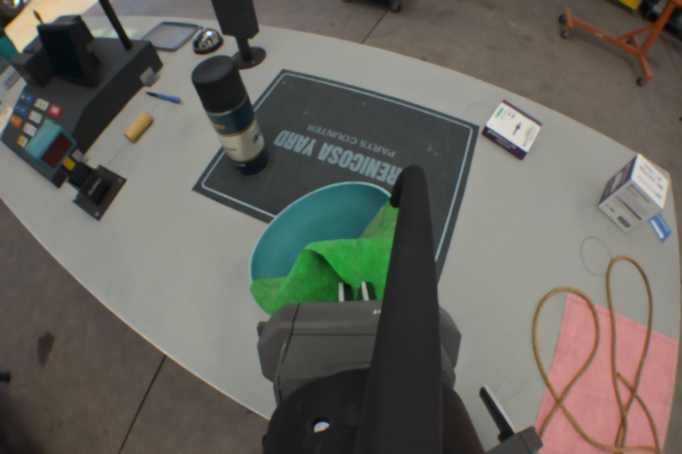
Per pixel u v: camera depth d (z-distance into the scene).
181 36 0.748
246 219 0.493
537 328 0.394
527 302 0.418
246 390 0.383
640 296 0.403
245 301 0.436
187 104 0.619
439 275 0.440
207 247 0.474
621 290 0.411
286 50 0.682
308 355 0.141
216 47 0.695
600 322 0.392
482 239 0.464
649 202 0.380
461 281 0.438
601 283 0.420
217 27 0.756
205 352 0.405
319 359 0.138
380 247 0.263
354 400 0.091
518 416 0.349
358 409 0.086
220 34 0.701
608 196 0.449
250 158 0.481
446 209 0.485
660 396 0.324
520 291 0.426
